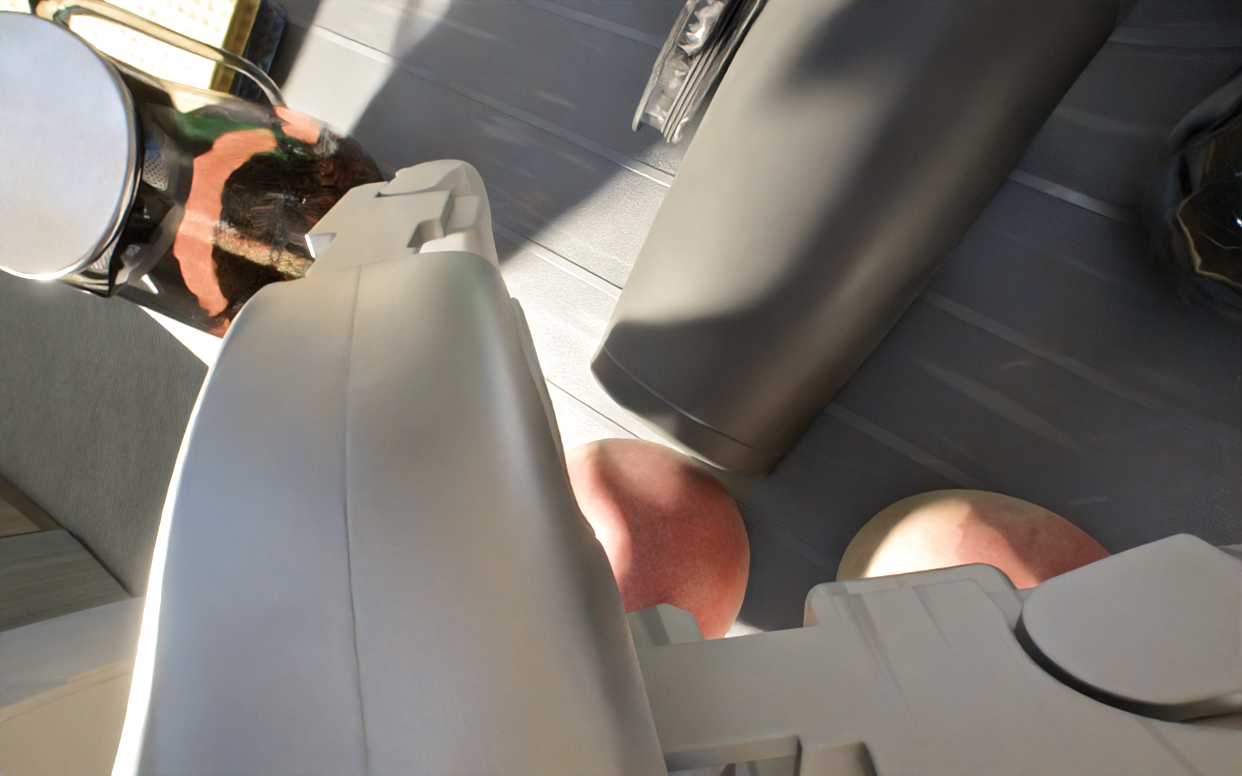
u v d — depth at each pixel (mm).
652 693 60
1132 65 203
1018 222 213
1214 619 62
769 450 190
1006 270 214
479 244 108
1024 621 63
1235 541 188
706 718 58
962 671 59
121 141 197
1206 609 63
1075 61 158
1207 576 66
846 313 170
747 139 165
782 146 160
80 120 204
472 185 145
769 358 172
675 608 72
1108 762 51
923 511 173
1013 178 214
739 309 169
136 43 343
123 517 1763
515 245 288
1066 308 206
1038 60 151
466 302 70
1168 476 194
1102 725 54
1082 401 203
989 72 149
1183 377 194
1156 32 202
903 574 74
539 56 288
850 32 151
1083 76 208
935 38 146
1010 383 212
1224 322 191
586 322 273
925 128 152
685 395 178
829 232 160
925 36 146
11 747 520
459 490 50
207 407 57
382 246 92
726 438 182
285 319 67
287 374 59
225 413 55
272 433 53
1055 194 209
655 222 194
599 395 269
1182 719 57
